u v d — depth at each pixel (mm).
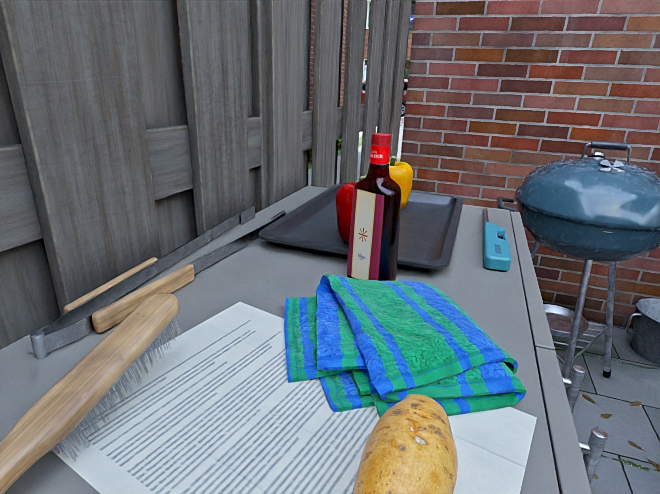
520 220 782
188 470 255
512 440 287
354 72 1217
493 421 303
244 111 691
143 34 509
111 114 445
